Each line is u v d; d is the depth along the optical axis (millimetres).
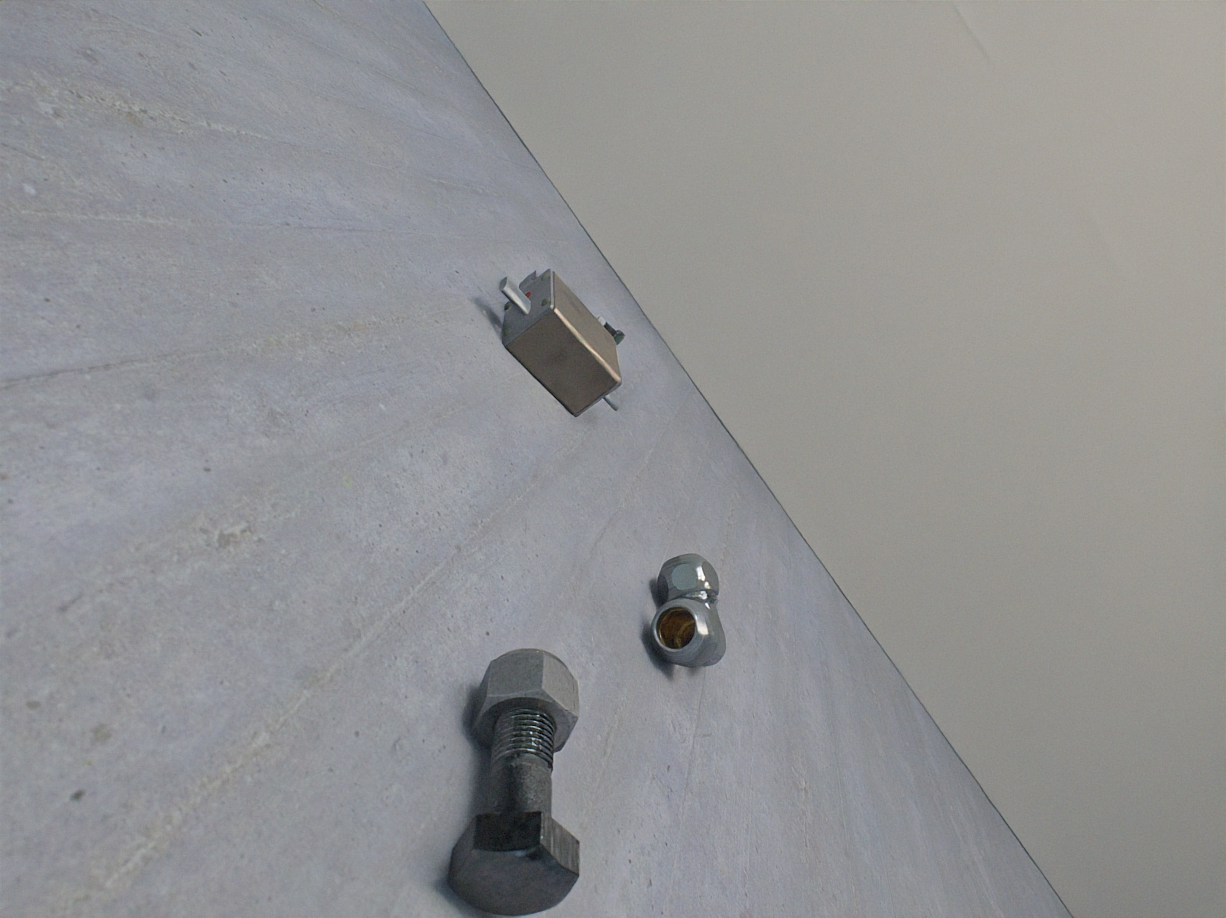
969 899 459
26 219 154
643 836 211
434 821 153
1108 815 703
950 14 563
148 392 155
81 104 189
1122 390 608
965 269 606
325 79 339
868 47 578
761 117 604
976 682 693
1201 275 577
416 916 138
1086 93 560
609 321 533
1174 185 565
